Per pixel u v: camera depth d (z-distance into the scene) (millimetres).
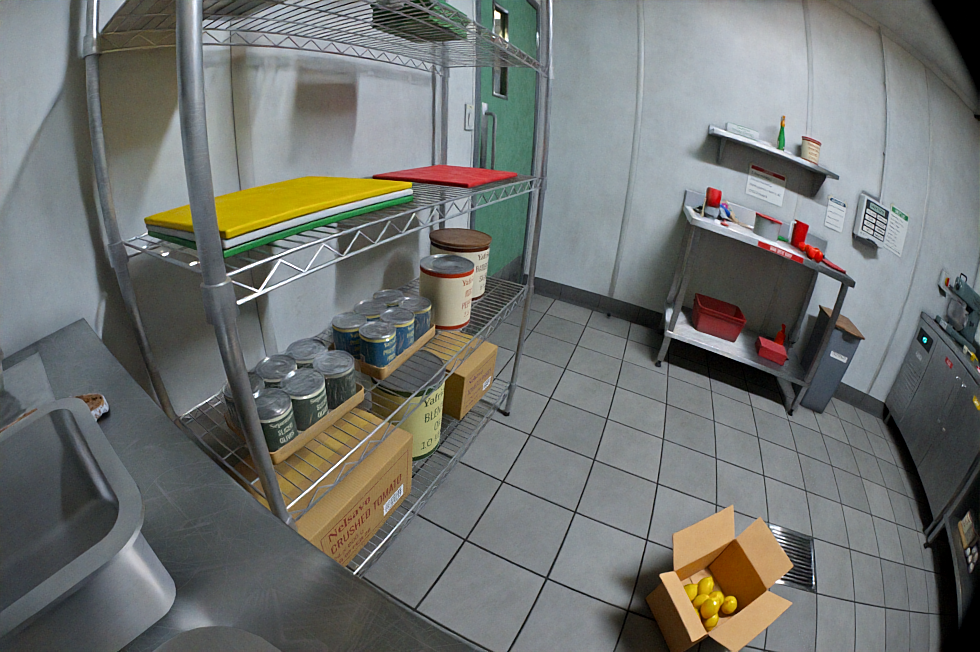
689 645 639
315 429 728
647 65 1686
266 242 474
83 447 240
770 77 1187
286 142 863
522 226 2545
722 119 1546
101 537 231
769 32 1025
